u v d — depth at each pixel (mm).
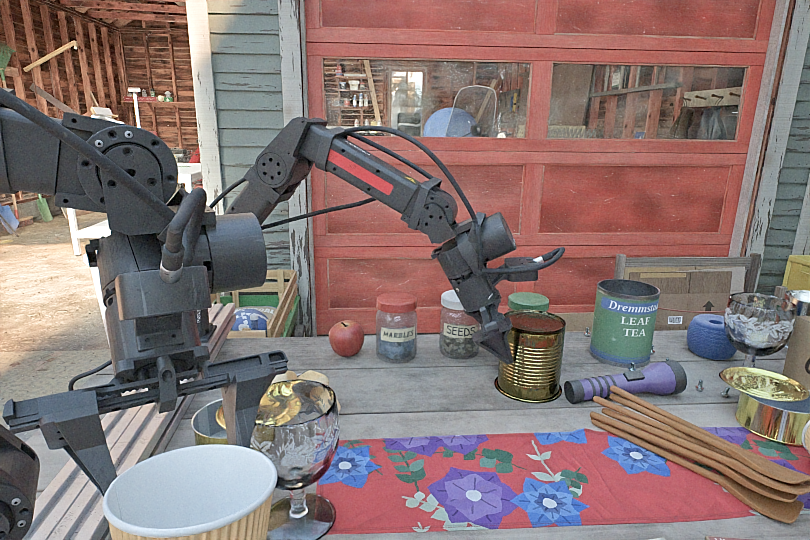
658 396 830
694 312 2611
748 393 734
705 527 559
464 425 743
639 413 780
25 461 391
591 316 2833
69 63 7282
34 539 480
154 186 348
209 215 384
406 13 2636
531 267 727
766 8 2747
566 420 759
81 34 7554
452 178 718
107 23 8311
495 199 2932
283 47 2499
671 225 3052
